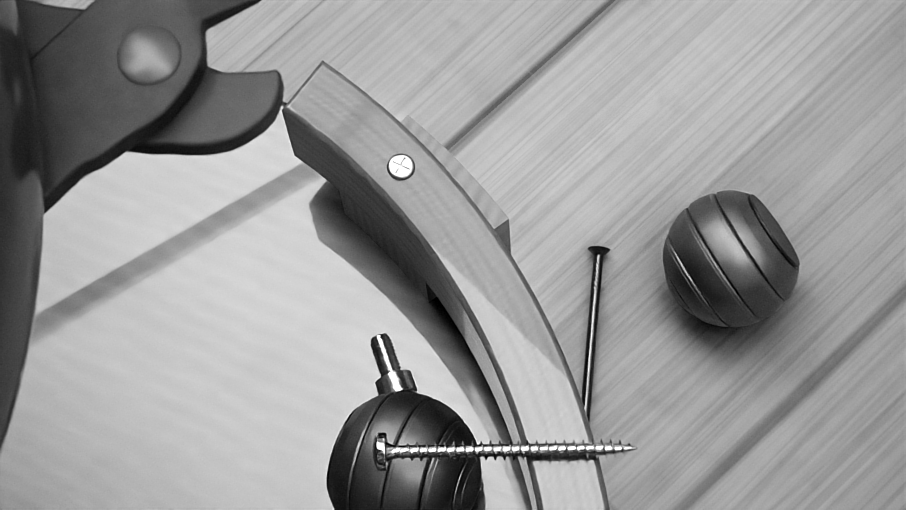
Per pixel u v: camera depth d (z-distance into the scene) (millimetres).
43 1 771
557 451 583
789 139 748
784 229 738
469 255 605
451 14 765
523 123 752
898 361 722
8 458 645
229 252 663
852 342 725
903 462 711
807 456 713
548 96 755
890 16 761
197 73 324
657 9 764
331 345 653
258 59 762
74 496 641
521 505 636
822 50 757
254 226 665
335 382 649
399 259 652
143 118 321
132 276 661
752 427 717
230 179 670
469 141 750
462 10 766
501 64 759
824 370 722
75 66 323
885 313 727
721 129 749
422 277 639
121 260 663
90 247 665
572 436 588
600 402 721
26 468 644
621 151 748
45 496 641
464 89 756
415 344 652
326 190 668
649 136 749
